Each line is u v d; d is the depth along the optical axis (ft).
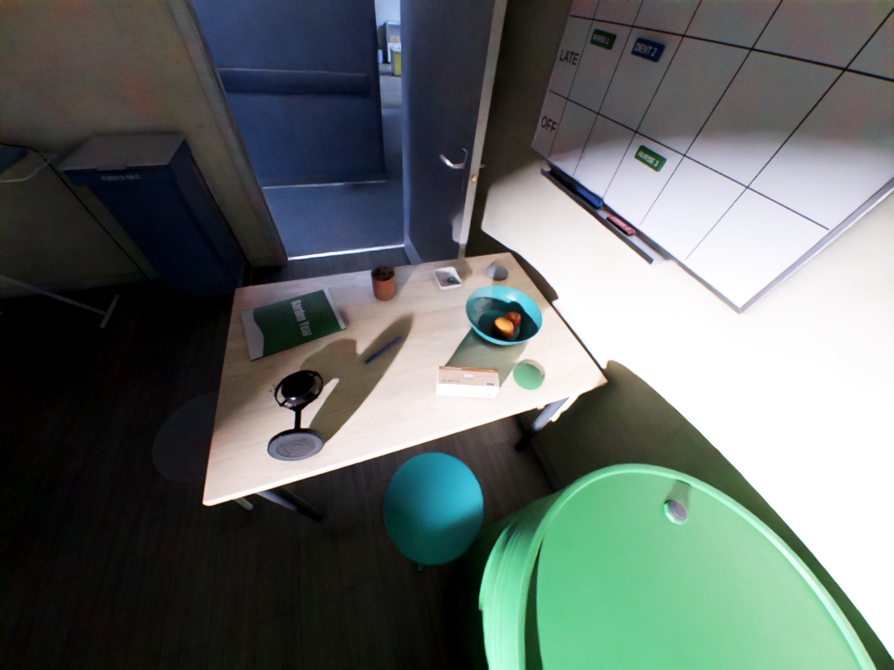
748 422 1.905
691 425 2.281
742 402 1.919
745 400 1.900
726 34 1.594
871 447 1.396
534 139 3.324
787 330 1.637
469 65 3.158
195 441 3.047
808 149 1.397
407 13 4.304
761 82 1.505
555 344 3.188
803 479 1.676
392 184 10.657
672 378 2.363
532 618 1.399
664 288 2.288
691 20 1.732
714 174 1.796
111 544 3.496
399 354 2.900
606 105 2.397
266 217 6.234
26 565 3.261
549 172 2.986
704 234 1.916
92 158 3.923
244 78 7.469
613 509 1.756
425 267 3.833
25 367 4.831
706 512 1.788
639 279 2.479
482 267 3.954
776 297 1.658
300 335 2.905
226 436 2.235
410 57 4.592
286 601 3.357
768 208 1.588
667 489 1.861
